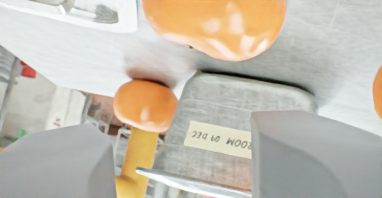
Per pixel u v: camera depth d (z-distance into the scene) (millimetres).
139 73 658
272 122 136
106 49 586
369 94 535
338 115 643
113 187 126
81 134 136
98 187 114
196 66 572
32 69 5392
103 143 126
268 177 127
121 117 680
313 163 109
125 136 9145
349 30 395
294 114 144
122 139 9149
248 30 300
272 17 306
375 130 675
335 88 540
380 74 396
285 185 121
